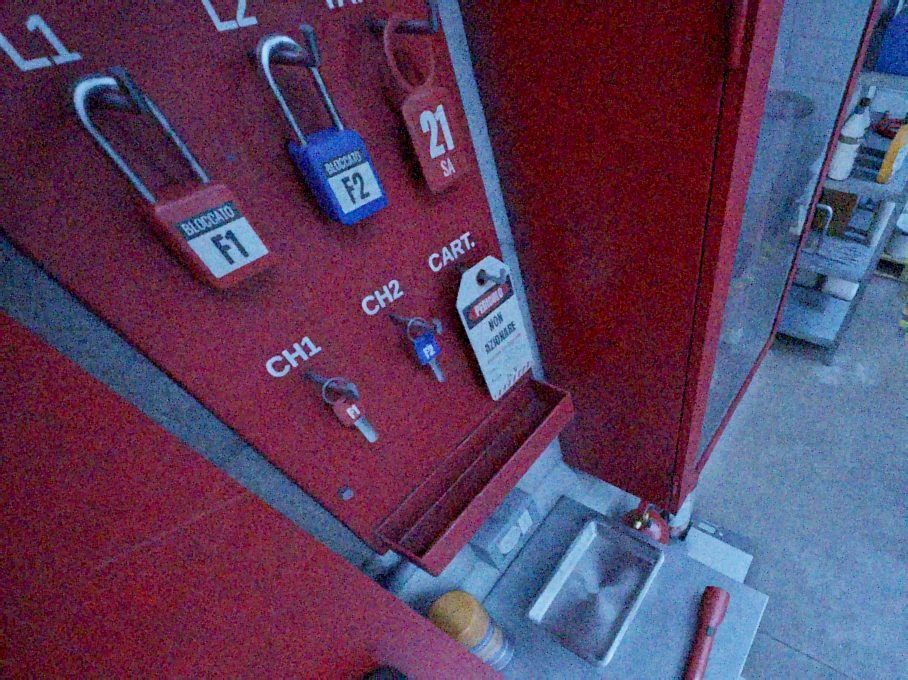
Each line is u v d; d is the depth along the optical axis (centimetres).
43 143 19.1
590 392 61.8
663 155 34.0
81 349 23.3
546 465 76.8
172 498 12.8
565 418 58.4
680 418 56.6
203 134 23.3
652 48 29.4
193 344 26.4
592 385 60.4
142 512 12.3
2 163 18.5
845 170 177.2
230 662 16.5
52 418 10.1
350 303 33.8
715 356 52.9
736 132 30.5
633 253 41.8
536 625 69.6
